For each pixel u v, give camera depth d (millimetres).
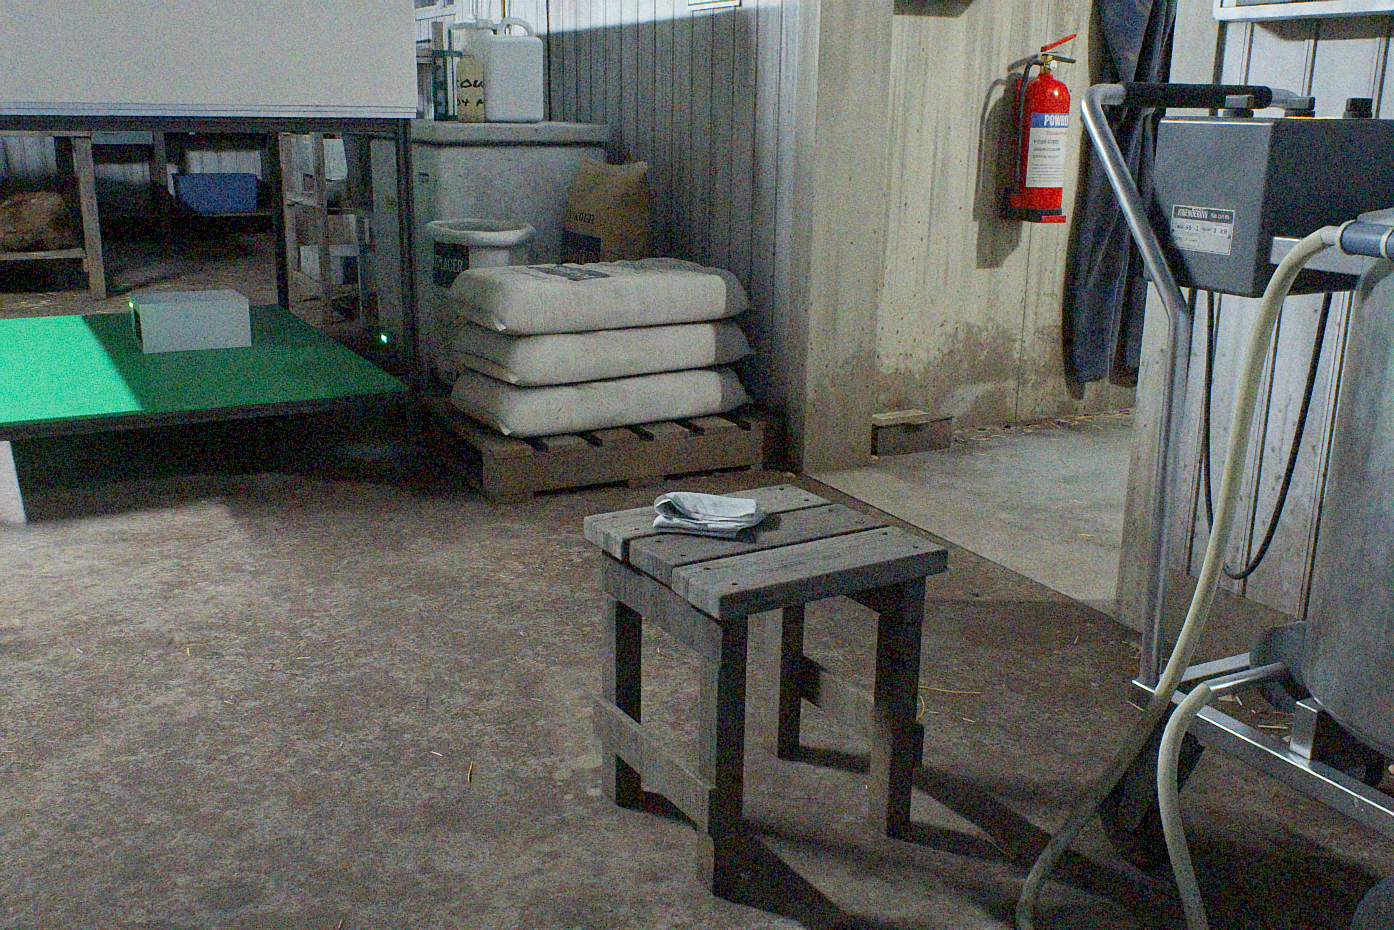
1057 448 3770
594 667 2265
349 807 1807
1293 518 2143
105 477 3337
